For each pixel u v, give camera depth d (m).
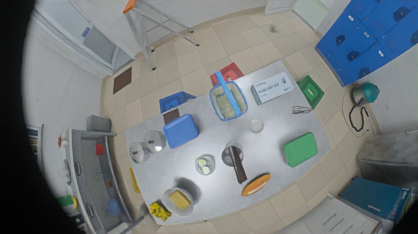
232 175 0.447
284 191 0.855
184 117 0.511
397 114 0.601
